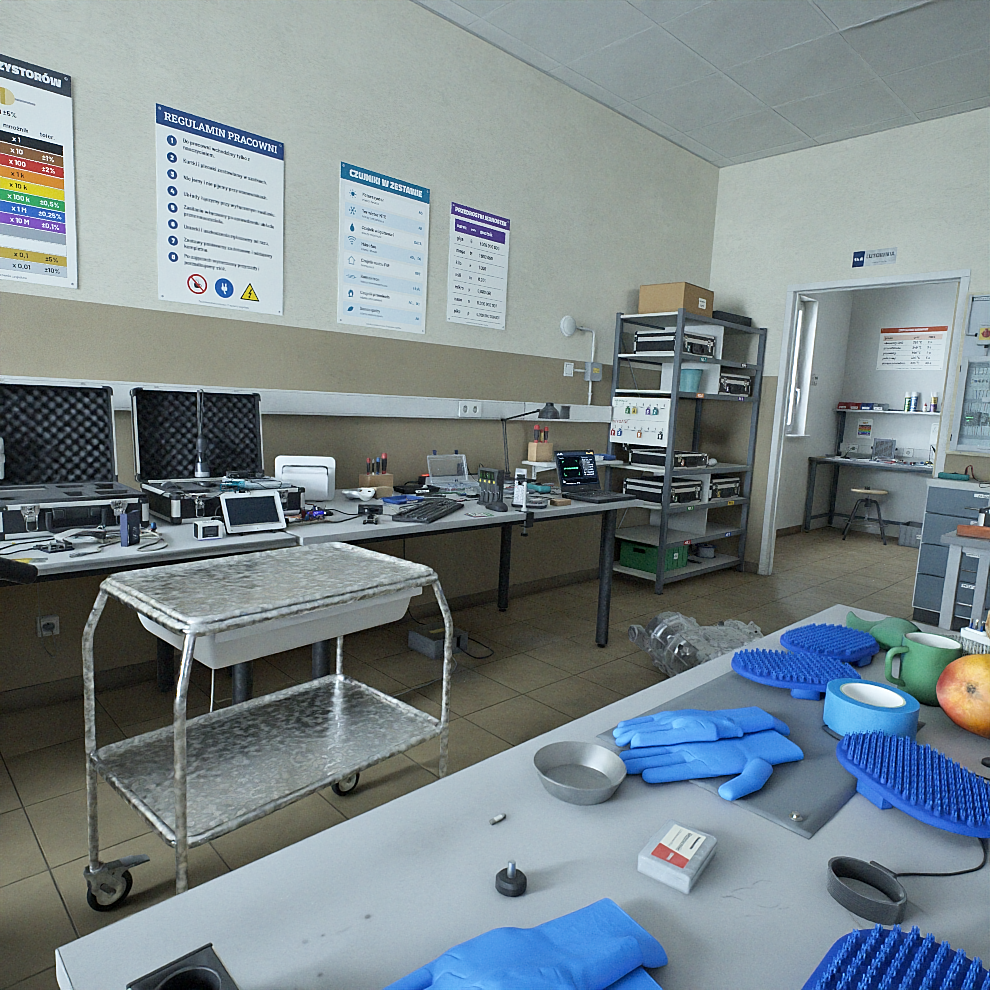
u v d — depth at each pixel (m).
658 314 4.285
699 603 4.244
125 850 1.741
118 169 2.451
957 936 0.589
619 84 3.893
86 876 1.490
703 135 4.552
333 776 1.425
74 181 2.365
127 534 1.845
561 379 4.227
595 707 2.703
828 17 3.131
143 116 2.484
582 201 4.150
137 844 1.766
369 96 3.090
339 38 2.957
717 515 5.316
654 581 4.733
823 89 3.834
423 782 2.115
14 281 2.286
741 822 0.738
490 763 0.833
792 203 4.772
